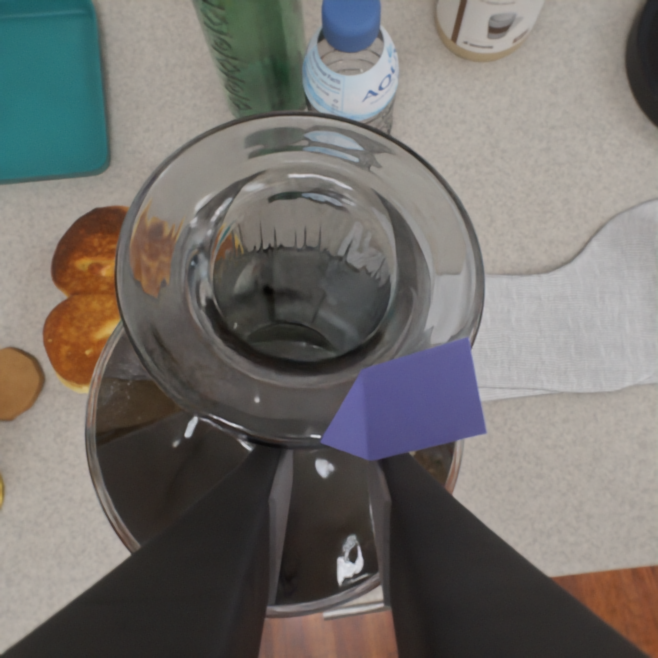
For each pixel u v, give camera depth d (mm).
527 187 584
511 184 585
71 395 560
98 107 610
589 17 614
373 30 394
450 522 97
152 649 66
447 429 117
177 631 69
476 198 584
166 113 611
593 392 540
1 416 552
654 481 530
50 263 585
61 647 67
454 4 559
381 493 113
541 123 596
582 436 539
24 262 586
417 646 75
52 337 519
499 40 577
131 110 612
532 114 598
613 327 549
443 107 602
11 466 550
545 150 590
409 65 612
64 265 540
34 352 569
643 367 542
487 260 572
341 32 389
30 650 66
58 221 593
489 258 572
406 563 88
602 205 578
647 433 538
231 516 98
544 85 603
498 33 568
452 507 103
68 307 525
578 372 541
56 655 66
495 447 539
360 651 1347
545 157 589
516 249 573
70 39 624
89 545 535
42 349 569
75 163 599
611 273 558
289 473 142
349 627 1356
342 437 124
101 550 534
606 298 554
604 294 555
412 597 81
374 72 423
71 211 594
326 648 1350
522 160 589
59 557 534
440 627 71
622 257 558
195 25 628
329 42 404
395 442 121
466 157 592
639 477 531
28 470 549
